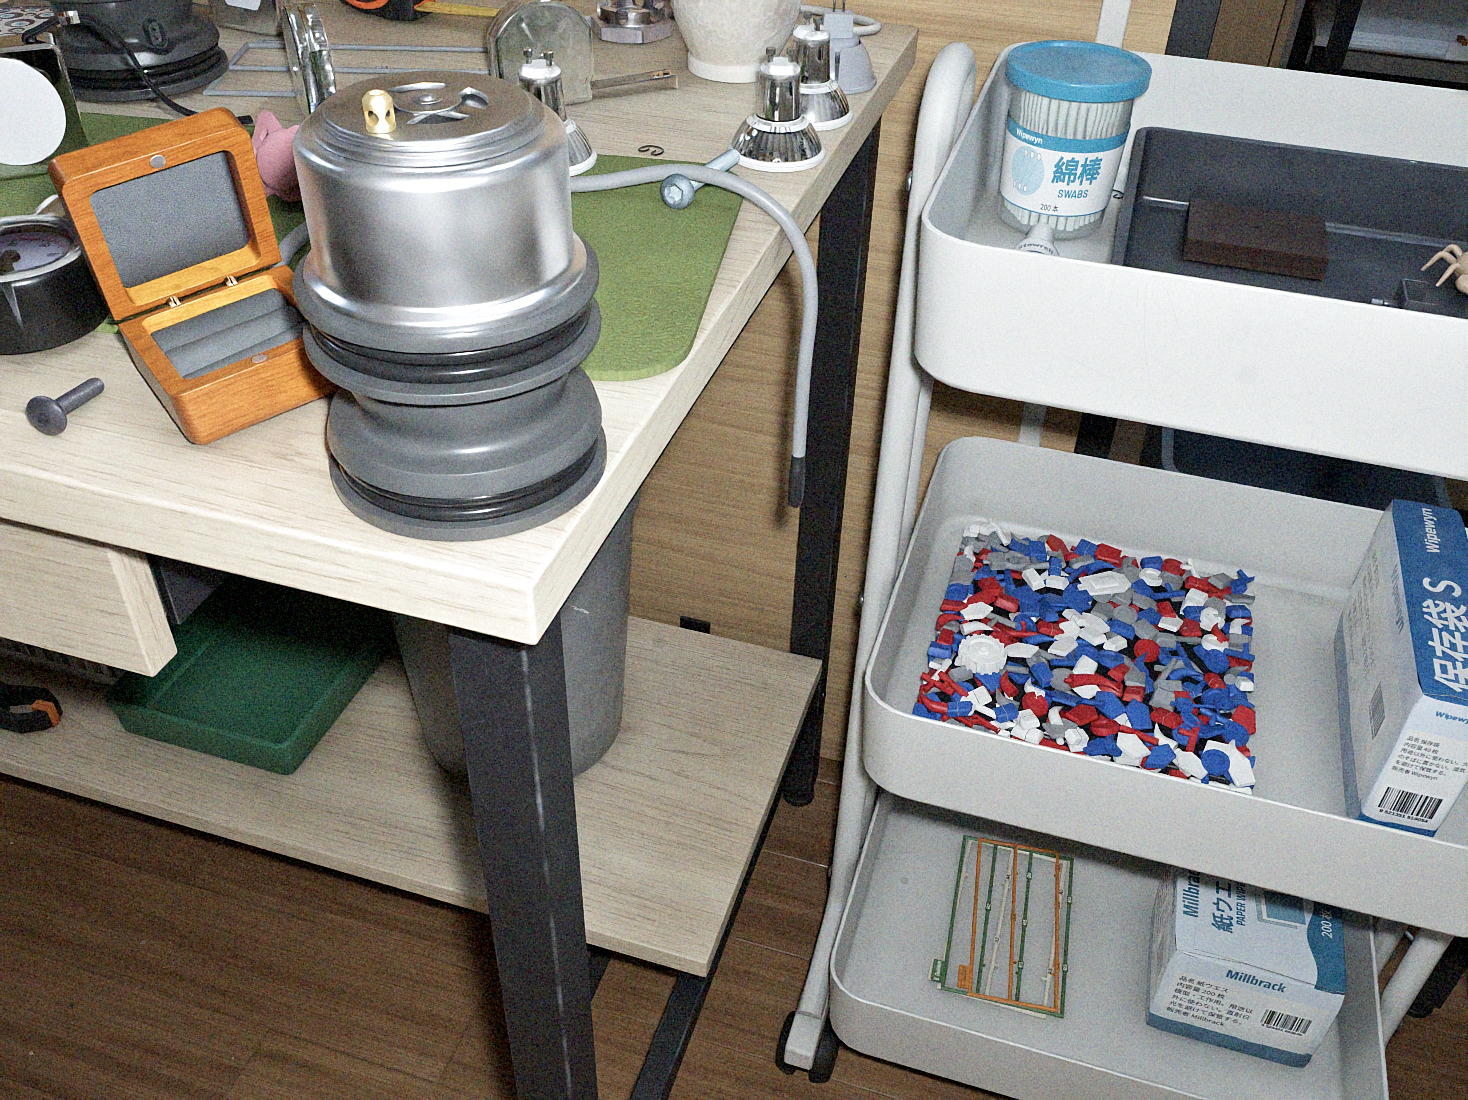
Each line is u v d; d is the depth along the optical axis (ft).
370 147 1.099
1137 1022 3.151
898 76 2.607
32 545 1.533
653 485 3.704
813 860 3.927
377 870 3.062
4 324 1.504
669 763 3.345
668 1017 2.935
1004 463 3.095
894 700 2.703
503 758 1.527
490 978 3.576
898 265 3.071
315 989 3.533
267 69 2.378
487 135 1.115
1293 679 2.789
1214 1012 3.027
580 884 1.793
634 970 3.609
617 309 1.664
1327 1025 2.940
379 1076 3.341
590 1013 1.992
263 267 1.554
